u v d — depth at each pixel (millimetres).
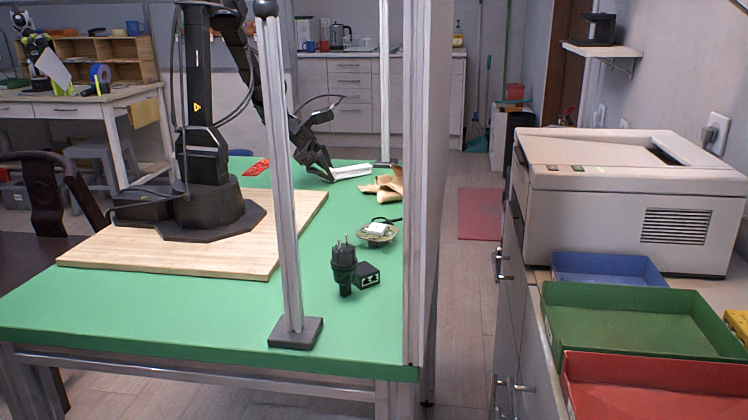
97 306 749
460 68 4204
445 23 789
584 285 831
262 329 689
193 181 967
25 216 3236
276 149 574
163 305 749
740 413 626
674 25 1398
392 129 4488
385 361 623
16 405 783
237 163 1418
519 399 974
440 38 655
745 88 1043
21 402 791
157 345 671
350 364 628
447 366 1832
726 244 901
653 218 908
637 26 1686
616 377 673
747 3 1048
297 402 1679
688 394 658
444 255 2636
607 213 913
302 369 645
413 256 562
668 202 889
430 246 647
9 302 764
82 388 1759
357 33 4768
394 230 925
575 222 929
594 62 2194
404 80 487
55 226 1864
